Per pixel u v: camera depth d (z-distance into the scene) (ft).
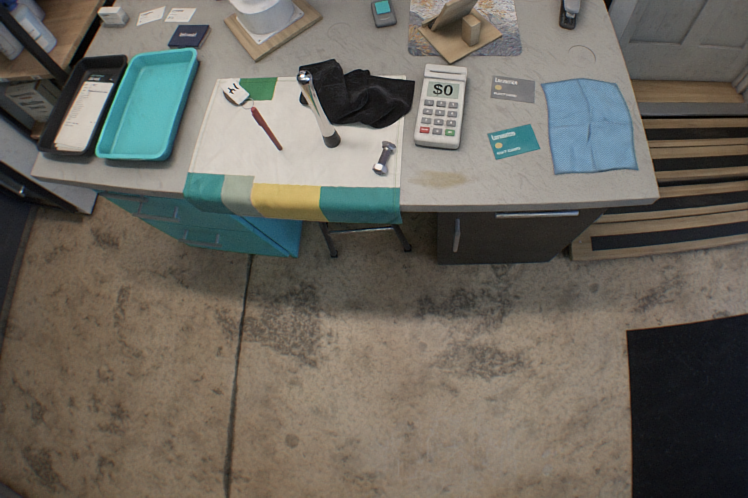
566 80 2.633
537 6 3.015
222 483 3.405
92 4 3.289
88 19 3.183
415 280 4.784
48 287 4.661
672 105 5.137
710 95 5.189
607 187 2.229
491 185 2.287
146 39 3.110
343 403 4.007
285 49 2.914
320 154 2.444
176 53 2.828
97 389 3.913
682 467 3.181
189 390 4.030
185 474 3.423
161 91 2.775
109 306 4.573
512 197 2.243
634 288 4.494
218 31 3.074
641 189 2.203
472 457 3.604
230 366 4.227
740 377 3.639
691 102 5.149
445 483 3.451
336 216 2.379
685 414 3.537
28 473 3.036
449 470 3.535
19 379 3.814
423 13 3.014
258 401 4.003
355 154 2.433
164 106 2.699
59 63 2.891
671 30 4.555
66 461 3.269
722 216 4.570
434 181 2.320
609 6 3.665
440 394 4.032
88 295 4.640
